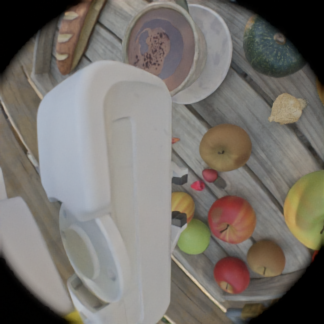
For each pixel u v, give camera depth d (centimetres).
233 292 27.7
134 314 9.7
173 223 16.0
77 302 8.3
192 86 21.8
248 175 23.4
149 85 8.3
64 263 29.5
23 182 33.2
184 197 29.3
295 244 22.9
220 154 19.8
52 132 6.5
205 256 37.4
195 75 16.2
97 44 29.0
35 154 37.9
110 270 7.0
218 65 18.5
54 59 40.0
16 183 32.3
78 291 8.6
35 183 34.6
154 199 10.1
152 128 9.4
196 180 29.7
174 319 33.1
